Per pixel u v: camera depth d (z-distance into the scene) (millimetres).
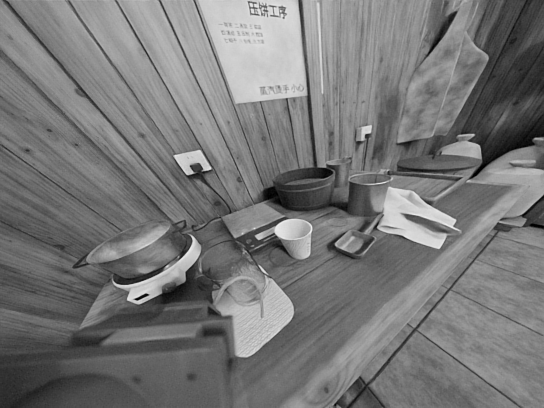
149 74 383
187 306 88
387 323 211
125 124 404
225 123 515
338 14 528
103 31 325
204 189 583
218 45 419
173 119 445
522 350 523
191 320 72
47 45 302
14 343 513
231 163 587
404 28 685
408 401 476
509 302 645
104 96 366
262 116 562
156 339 62
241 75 474
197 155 490
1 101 306
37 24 288
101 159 412
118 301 336
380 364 557
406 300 231
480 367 507
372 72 714
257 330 230
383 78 760
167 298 318
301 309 248
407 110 959
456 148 1125
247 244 398
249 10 416
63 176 393
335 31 549
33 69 297
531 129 986
